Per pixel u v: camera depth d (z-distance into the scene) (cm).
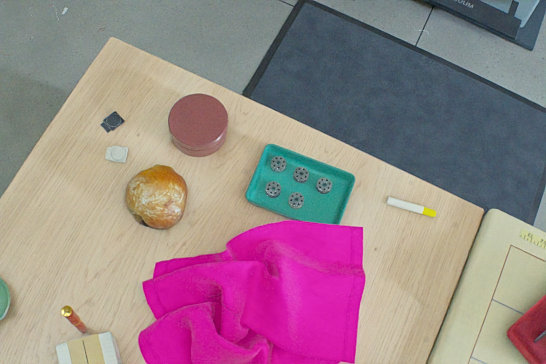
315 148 120.6
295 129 121.8
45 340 104.3
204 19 233.0
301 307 107.6
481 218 118.0
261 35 232.0
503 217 115.9
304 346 105.0
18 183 114.1
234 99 123.2
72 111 120.1
